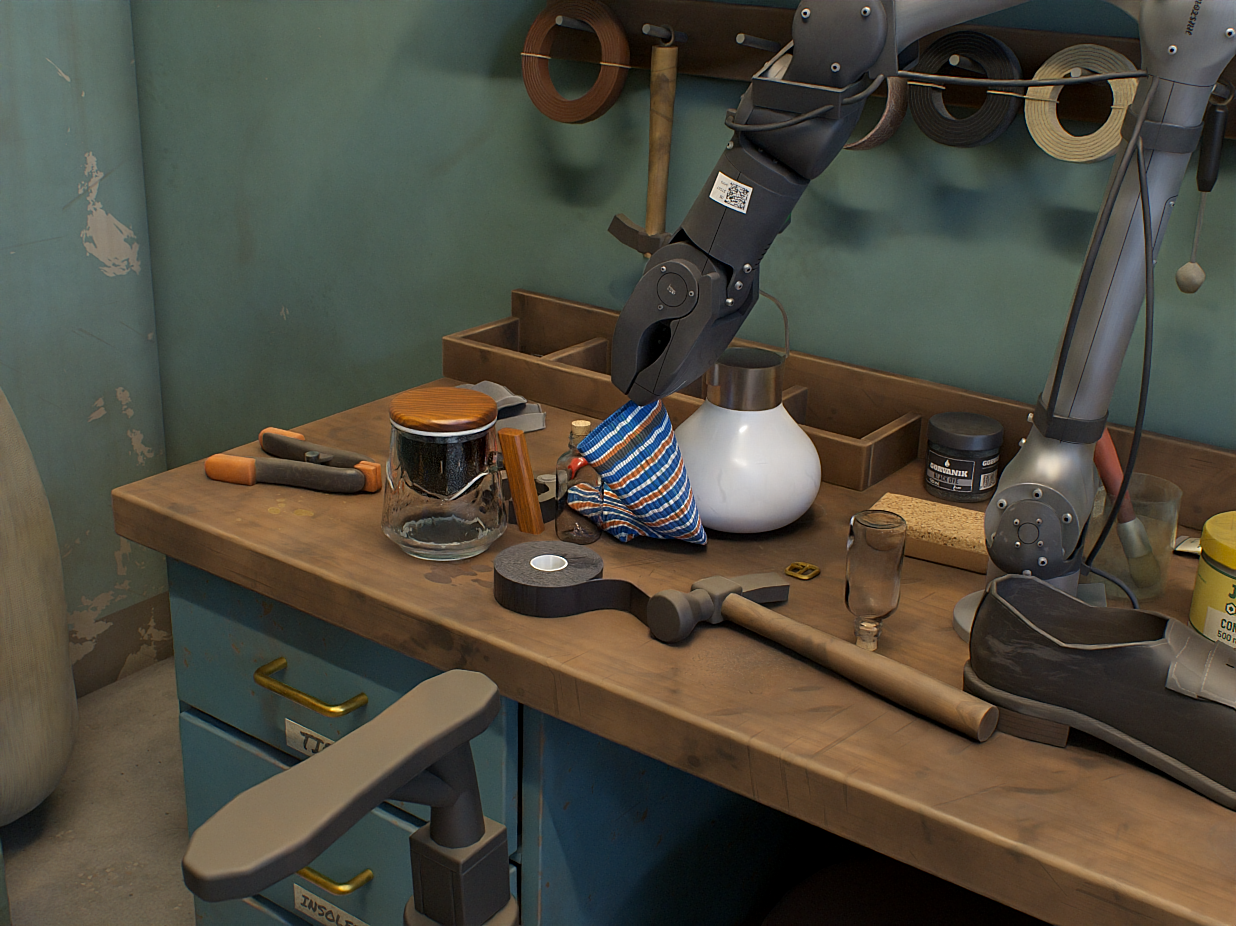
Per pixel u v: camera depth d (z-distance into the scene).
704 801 1.418
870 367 1.517
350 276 1.924
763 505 1.262
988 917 1.180
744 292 1.172
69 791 2.014
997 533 1.079
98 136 2.043
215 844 0.732
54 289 2.044
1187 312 1.318
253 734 1.369
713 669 1.085
